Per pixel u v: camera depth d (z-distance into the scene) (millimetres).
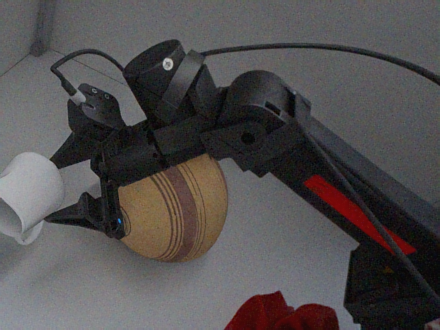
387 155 695
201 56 348
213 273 713
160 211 562
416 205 314
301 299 694
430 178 676
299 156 315
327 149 285
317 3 611
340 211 329
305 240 768
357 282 382
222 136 334
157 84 342
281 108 308
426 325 1638
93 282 689
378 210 307
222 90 372
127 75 357
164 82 340
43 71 988
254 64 747
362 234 330
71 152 493
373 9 573
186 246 582
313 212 810
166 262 652
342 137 727
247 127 315
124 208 597
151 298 679
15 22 888
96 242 732
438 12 537
